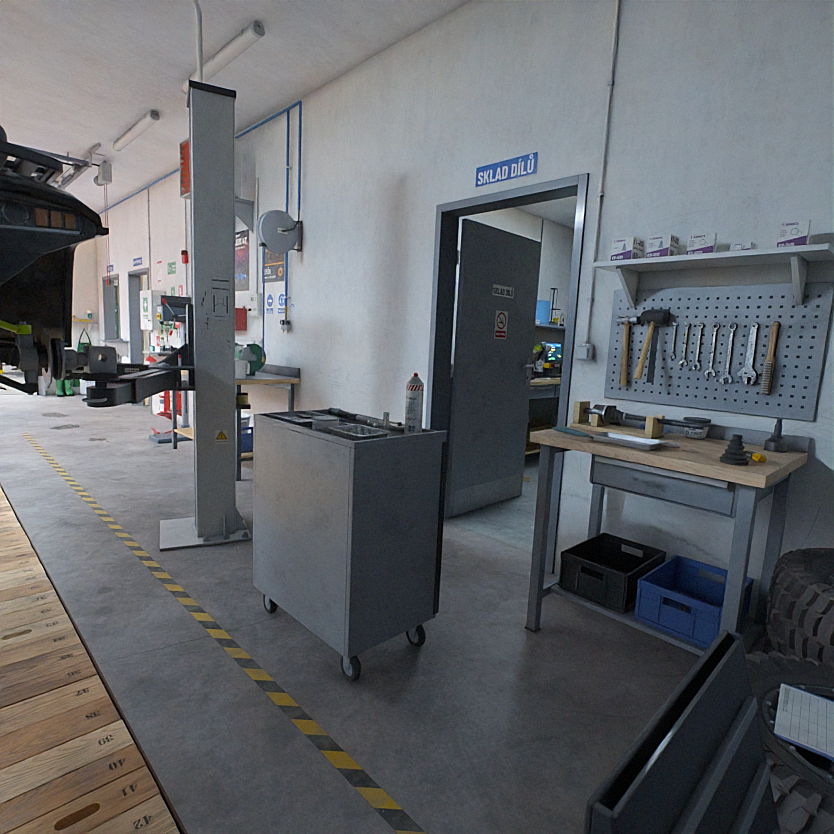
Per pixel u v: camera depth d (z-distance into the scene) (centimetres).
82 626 215.1
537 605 225.3
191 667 192.2
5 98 462.2
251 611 232.9
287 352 476.0
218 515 312.6
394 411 373.8
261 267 500.7
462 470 370.0
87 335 936.1
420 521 195.3
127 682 182.4
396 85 350.7
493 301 369.6
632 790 37.8
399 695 182.3
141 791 139.9
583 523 271.3
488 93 297.0
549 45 267.7
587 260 260.3
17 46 374.2
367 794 141.9
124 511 352.1
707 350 222.2
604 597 214.2
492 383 381.9
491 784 147.2
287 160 447.2
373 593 183.5
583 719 174.8
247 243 517.2
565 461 276.6
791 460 182.2
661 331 235.3
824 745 104.7
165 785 141.9
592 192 256.1
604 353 257.0
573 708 179.9
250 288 519.7
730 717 52.7
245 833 129.4
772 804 57.1
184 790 140.7
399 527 188.0
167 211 669.1
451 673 195.8
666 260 210.6
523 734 166.7
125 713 167.7
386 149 362.0
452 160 319.5
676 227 229.3
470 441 372.2
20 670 186.3
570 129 262.3
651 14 231.1
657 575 215.4
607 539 252.9
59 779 142.4
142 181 702.8
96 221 166.3
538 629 228.0
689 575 226.5
